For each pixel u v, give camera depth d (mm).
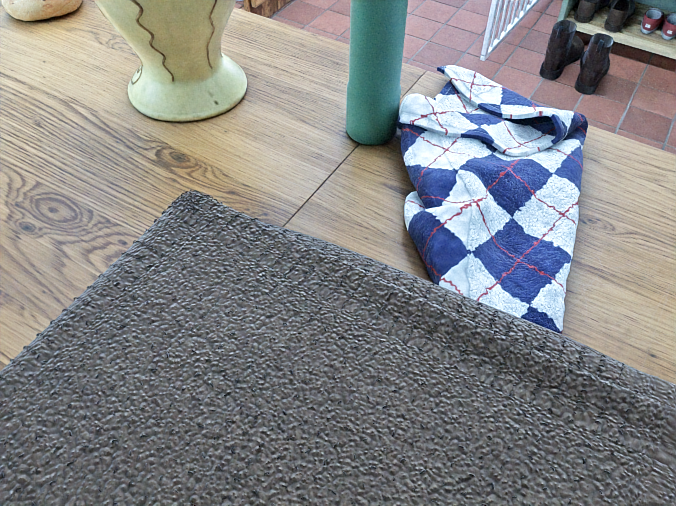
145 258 326
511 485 249
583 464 254
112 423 264
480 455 257
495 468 254
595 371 295
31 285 419
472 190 439
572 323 405
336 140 528
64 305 409
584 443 260
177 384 278
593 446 259
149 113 540
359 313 304
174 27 470
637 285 427
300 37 639
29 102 558
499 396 275
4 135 526
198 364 285
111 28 647
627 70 2255
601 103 2113
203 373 282
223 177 494
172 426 264
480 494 247
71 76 587
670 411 262
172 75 527
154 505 241
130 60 606
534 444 261
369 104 490
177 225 341
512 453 258
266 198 479
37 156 509
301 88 578
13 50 617
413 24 2448
